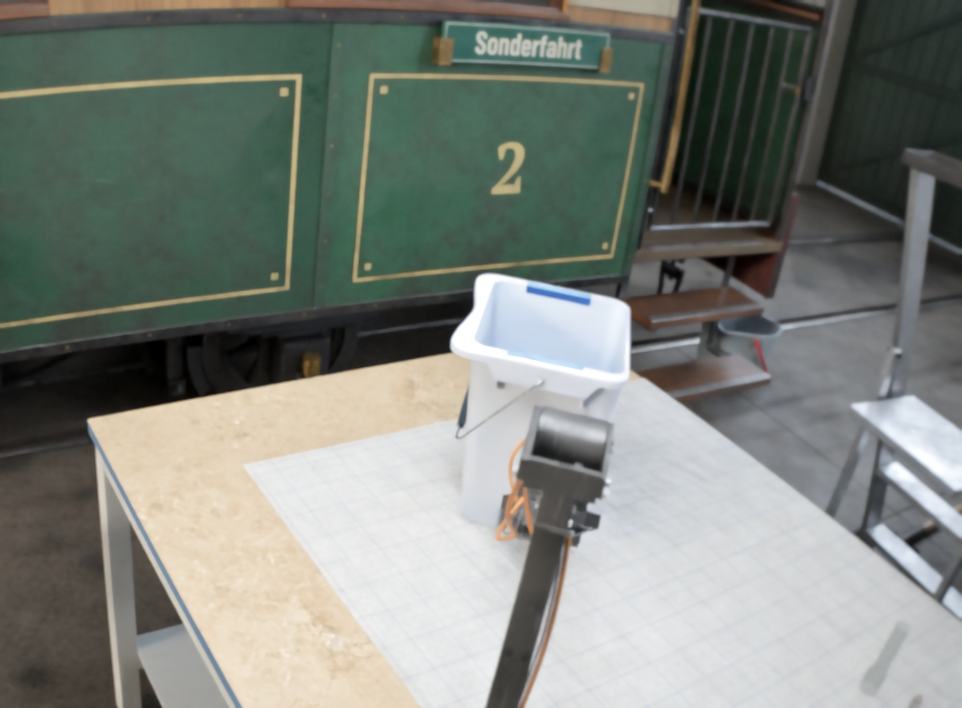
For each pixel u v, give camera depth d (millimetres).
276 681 1281
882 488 2193
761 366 3844
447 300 2904
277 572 1477
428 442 1815
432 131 2579
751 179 3510
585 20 2570
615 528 1605
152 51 2174
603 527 1606
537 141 2725
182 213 2435
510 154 2715
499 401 1460
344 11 2286
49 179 2250
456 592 1451
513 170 2748
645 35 2649
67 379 3460
